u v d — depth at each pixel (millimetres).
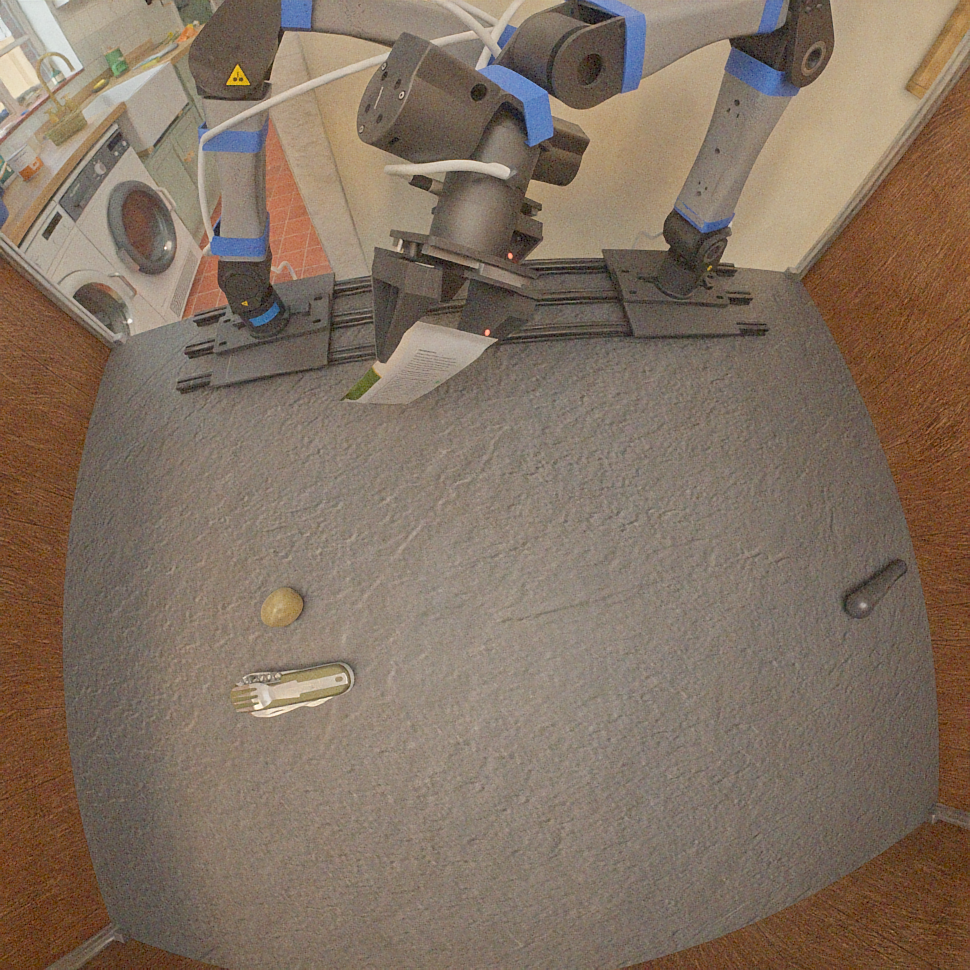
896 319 430
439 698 405
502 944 304
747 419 512
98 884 282
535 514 469
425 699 404
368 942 300
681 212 408
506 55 188
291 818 353
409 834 353
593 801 366
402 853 345
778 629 422
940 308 348
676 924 303
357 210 546
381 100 169
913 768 341
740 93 243
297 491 477
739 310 577
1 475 338
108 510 466
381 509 471
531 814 362
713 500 475
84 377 499
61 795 304
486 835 354
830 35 153
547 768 380
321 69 326
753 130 264
